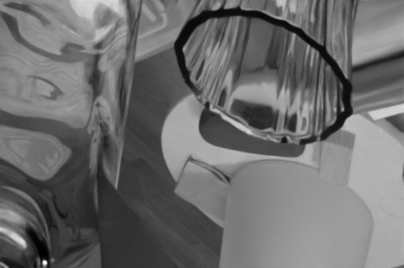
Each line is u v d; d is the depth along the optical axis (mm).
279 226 1348
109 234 153
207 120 1306
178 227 3010
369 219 1411
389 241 1461
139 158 2747
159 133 2599
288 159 1377
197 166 1462
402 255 1482
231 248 1390
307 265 1328
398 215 1393
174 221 2986
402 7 589
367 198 1386
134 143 2689
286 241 1338
